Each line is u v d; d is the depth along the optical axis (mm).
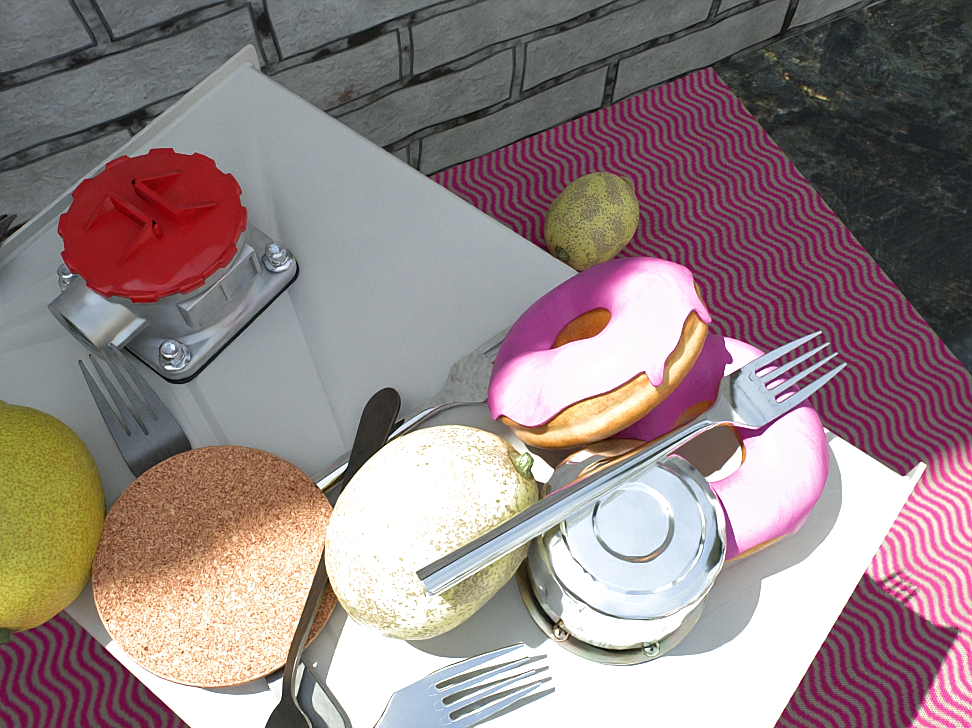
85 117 917
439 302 468
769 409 388
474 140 1243
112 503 417
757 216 871
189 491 395
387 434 412
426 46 1061
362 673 385
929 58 970
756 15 1323
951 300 833
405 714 369
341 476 417
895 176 897
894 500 421
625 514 355
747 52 1388
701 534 351
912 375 796
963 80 956
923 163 905
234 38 926
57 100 886
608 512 356
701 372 403
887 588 710
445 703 380
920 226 870
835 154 909
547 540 352
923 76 958
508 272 477
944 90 950
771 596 402
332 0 946
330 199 497
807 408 398
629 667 387
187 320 430
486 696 381
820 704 671
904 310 826
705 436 436
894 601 706
